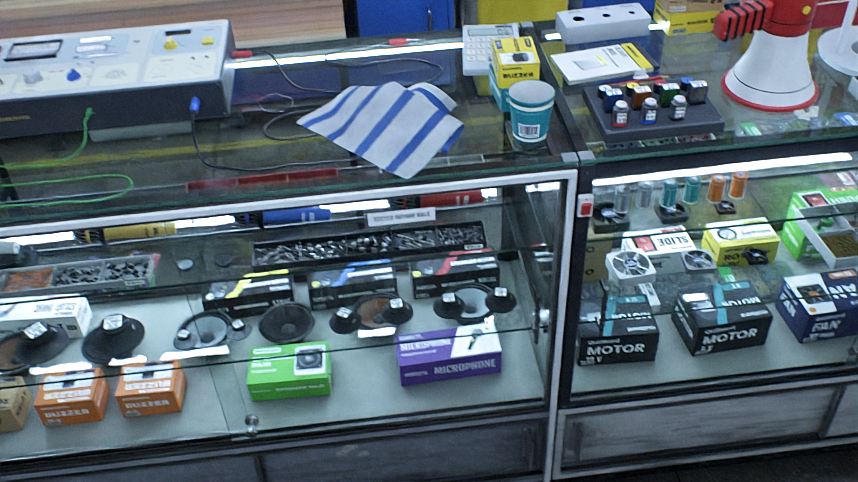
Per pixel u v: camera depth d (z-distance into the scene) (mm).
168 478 1775
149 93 1448
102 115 1465
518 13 3115
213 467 1768
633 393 1764
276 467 1818
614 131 1373
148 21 2271
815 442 1949
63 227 1317
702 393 1784
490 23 3129
